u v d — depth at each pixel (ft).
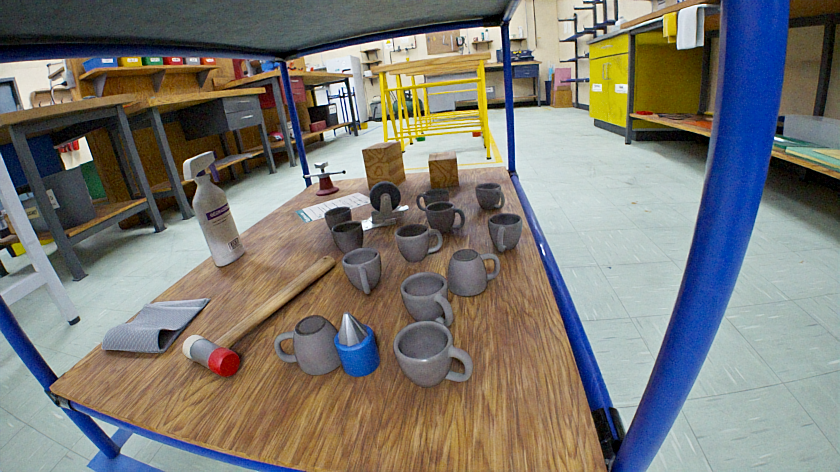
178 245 4.610
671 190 4.365
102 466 1.338
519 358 1.185
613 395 1.623
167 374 1.230
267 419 1.022
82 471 1.285
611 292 2.461
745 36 0.306
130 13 1.272
